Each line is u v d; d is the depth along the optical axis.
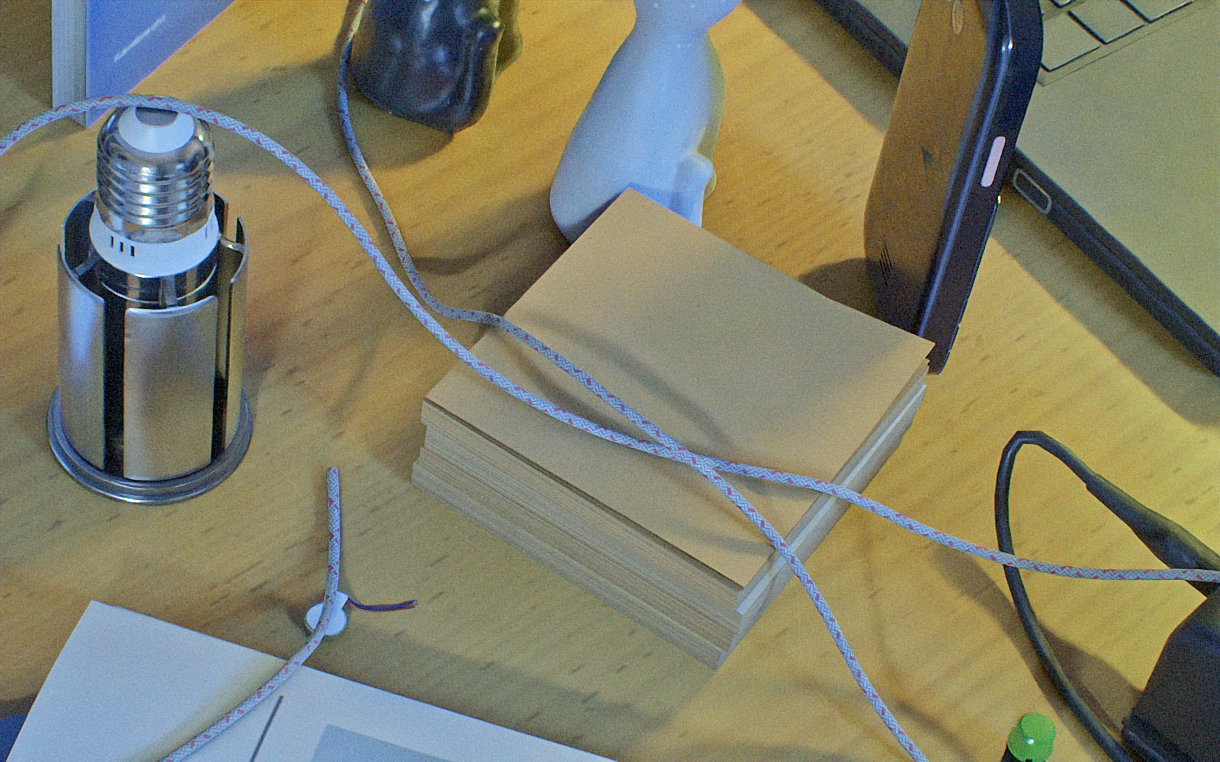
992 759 0.709
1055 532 0.757
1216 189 0.824
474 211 0.803
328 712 0.673
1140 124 0.837
